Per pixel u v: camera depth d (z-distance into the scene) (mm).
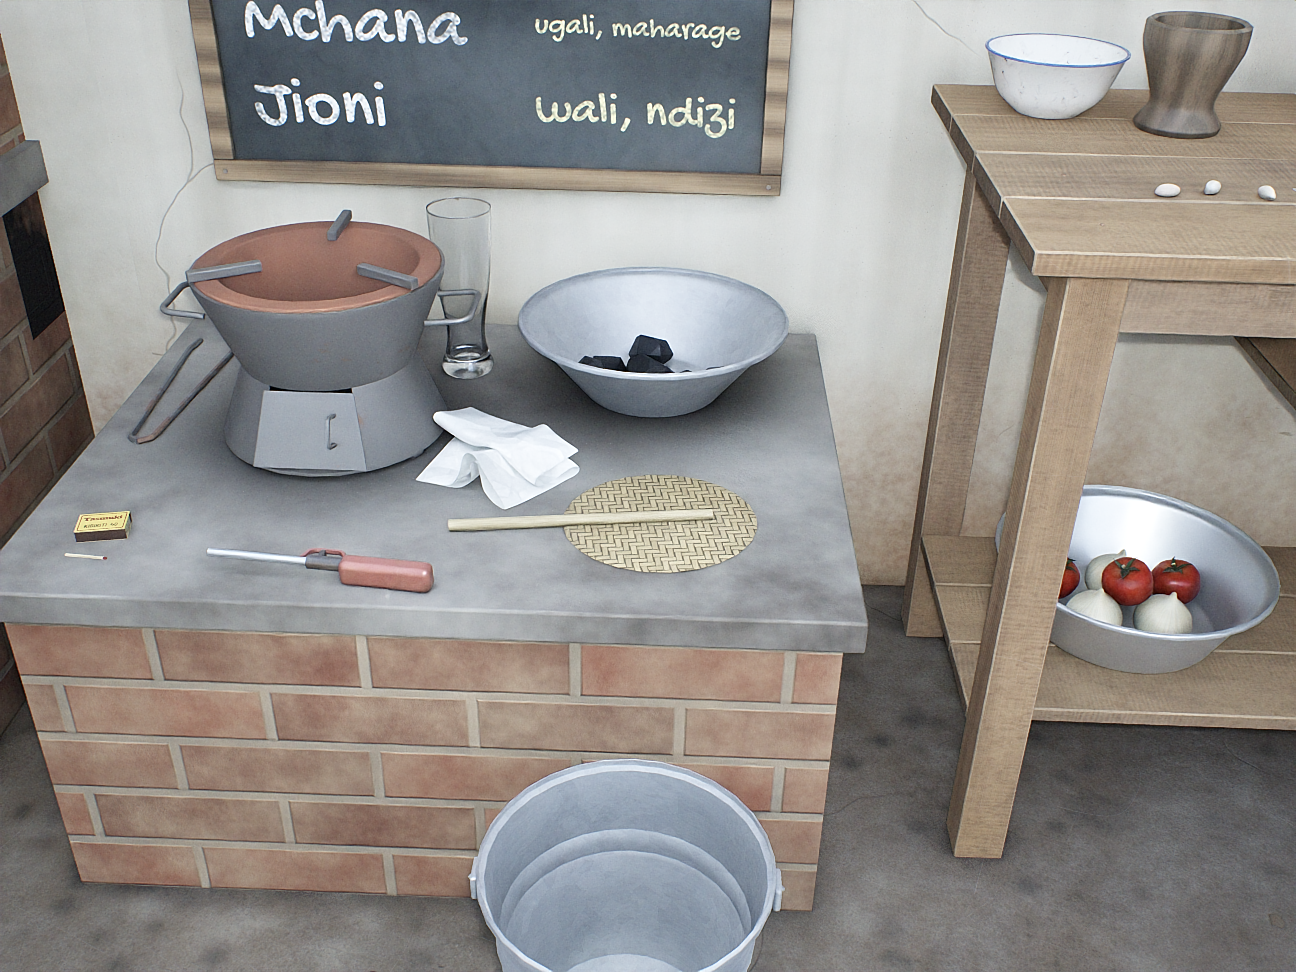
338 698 1427
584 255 1888
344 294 1663
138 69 1773
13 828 1672
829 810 1723
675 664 1385
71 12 1737
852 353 1954
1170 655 1624
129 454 1594
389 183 1825
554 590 1364
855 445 2035
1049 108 1541
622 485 1542
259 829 1537
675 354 1845
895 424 2014
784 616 1332
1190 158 1439
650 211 1850
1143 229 1239
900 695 1927
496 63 1742
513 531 1460
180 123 1809
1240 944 1547
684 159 1800
